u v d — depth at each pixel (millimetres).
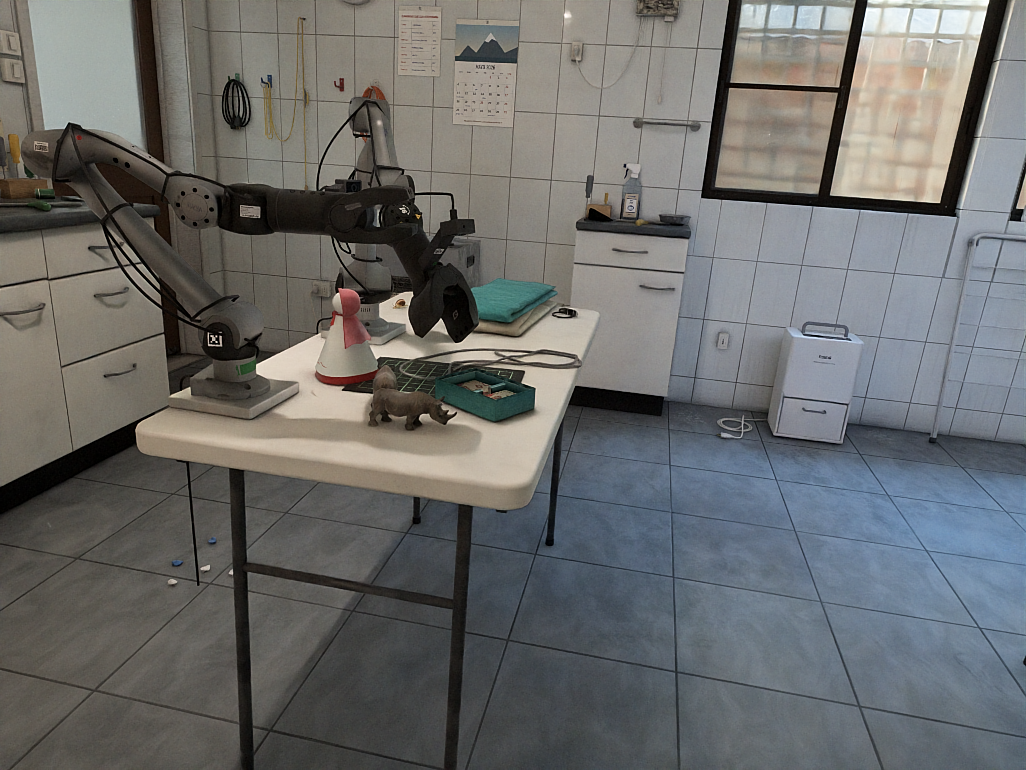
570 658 1700
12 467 2103
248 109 3607
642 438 3093
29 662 1573
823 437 3160
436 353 1490
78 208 2278
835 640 1830
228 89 3565
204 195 1020
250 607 1808
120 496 2314
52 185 2921
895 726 1552
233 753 1375
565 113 3301
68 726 1412
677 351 3523
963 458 3104
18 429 2107
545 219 3464
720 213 3291
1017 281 3121
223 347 1061
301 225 1037
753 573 2109
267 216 1030
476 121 3389
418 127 3459
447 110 3406
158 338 2674
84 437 2369
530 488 940
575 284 3205
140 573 1918
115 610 1763
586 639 1770
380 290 1560
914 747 1498
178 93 3450
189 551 2034
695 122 3194
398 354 1465
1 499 2159
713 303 3418
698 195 3288
